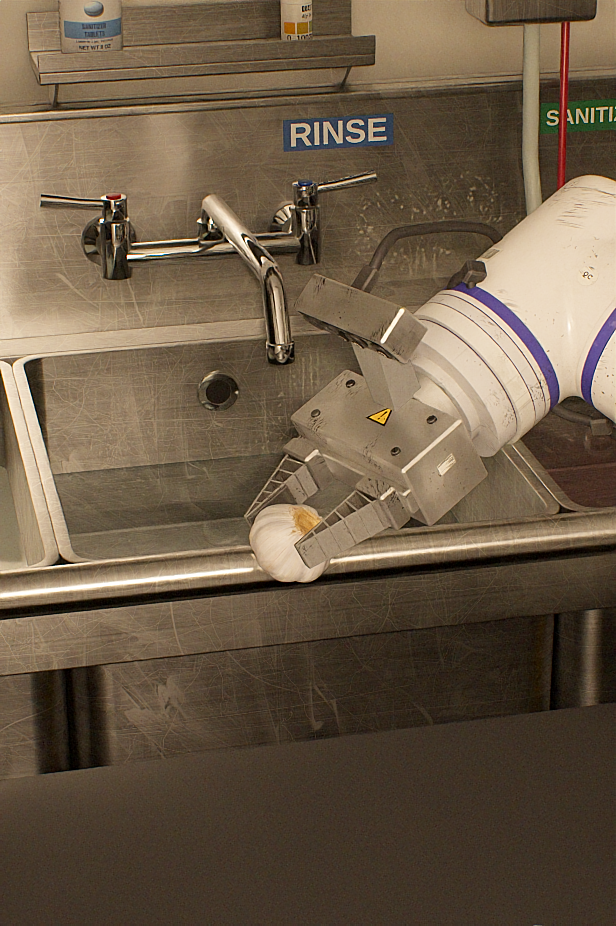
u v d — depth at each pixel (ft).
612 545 5.884
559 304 4.165
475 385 4.105
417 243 7.656
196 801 5.209
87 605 5.618
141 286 7.497
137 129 7.283
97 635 5.694
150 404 7.432
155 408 7.442
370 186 7.537
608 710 5.595
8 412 6.938
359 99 7.308
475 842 5.022
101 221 7.159
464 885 4.858
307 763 5.368
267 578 5.694
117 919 4.755
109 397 7.391
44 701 5.873
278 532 4.057
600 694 6.244
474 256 7.721
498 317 4.138
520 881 4.869
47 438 7.396
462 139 7.544
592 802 5.177
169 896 4.835
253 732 6.043
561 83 7.375
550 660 6.215
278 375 7.494
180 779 5.306
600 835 5.041
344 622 5.839
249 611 5.764
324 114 7.402
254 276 7.572
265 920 4.743
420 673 6.084
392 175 7.539
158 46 7.228
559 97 7.407
